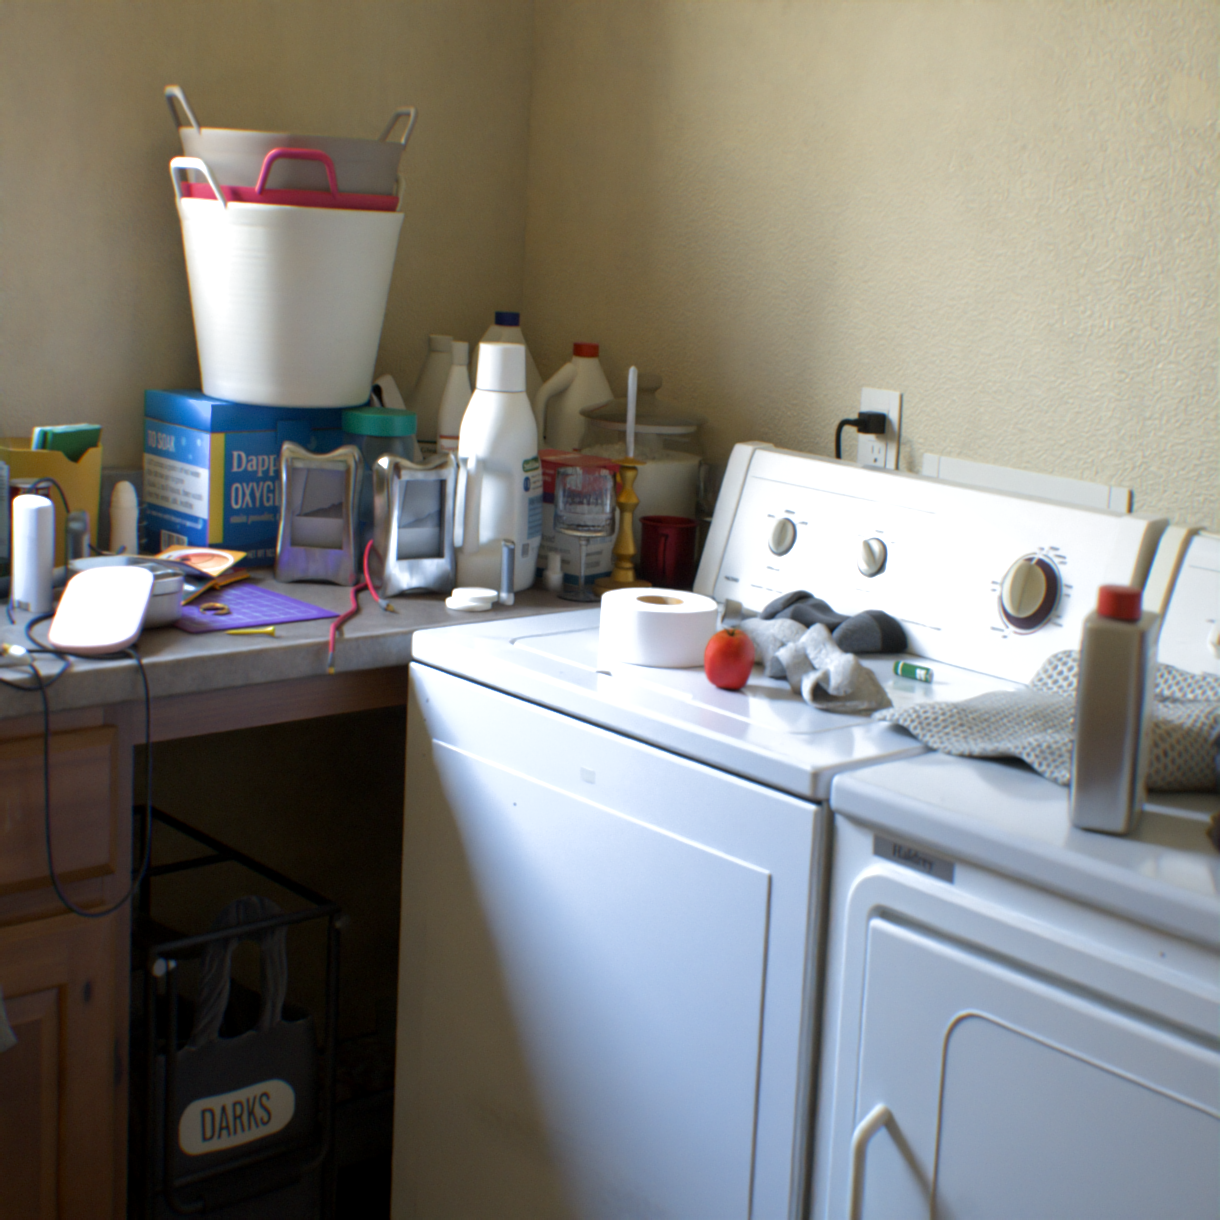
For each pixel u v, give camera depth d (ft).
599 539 9.393
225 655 7.591
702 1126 6.977
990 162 8.680
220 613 8.162
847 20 9.224
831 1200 6.554
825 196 9.388
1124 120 8.175
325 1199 8.553
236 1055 8.253
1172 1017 5.555
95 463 8.802
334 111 10.050
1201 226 7.946
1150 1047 5.565
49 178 9.053
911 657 8.217
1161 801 6.372
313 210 8.787
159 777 9.879
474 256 10.788
